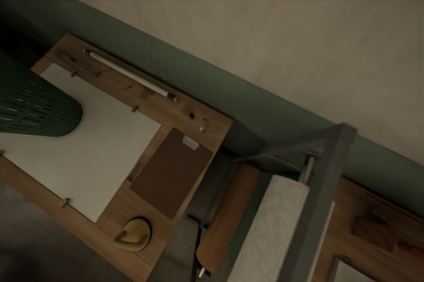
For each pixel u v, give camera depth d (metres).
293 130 0.445
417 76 0.181
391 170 0.369
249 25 0.233
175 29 0.327
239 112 0.530
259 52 0.267
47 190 0.530
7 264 1.185
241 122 0.604
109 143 0.574
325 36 0.193
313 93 0.285
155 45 0.426
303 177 0.364
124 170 0.547
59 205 0.516
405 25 0.150
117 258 0.474
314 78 0.256
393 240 0.389
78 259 1.191
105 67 0.665
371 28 0.164
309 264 0.195
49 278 1.159
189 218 1.221
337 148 0.235
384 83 0.206
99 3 0.389
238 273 0.309
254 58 0.285
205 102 0.615
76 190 0.529
